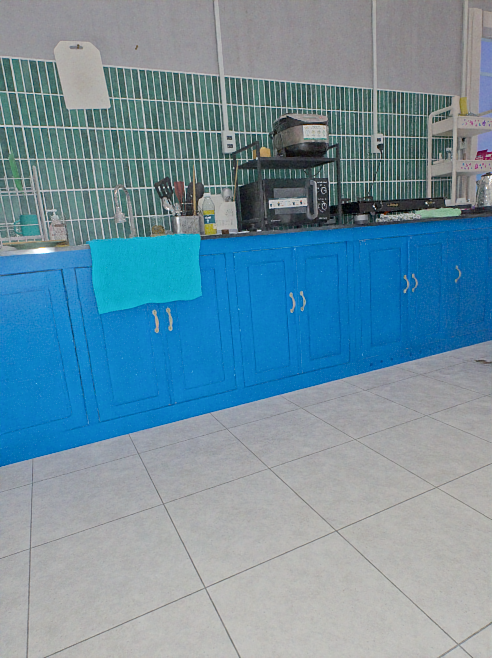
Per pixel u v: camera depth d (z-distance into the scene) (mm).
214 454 1709
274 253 2134
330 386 2348
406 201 2690
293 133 2338
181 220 2415
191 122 2422
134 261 1818
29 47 2045
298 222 2467
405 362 2650
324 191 2477
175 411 2043
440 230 2596
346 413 1988
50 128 2130
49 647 931
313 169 2810
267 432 1862
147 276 1855
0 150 2057
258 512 1328
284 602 996
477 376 2317
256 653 880
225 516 1322
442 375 2375
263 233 2068
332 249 2280
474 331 2887
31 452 1792
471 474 1435
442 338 2759
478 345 2879
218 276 2025
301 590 1026
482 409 1914
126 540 1251
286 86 2633
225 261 2028
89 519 1362
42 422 1787
